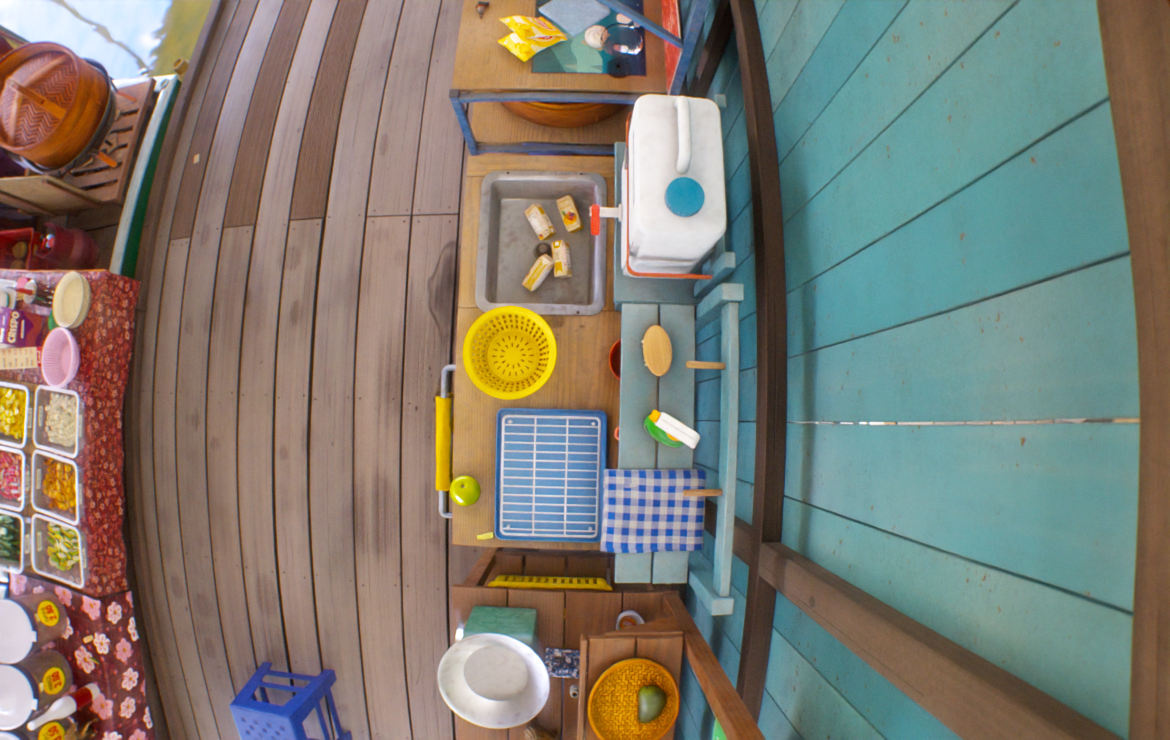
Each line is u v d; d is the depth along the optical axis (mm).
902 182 693
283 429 2359
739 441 1549
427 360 2374
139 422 2362
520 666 1305
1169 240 242
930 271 642
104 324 1977
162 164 2376
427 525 2338
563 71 1549
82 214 2419
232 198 2412
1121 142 267
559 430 1594
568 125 1891
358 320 2381
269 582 2322
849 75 808
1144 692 243
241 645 2304
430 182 2410
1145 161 253
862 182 820
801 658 983
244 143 2430
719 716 861
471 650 1298
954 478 579
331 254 2397
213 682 2290
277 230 2403
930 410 646
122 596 2040
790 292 1194
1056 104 353
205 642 2303
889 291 758
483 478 1592
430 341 2378
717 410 1808
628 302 1414
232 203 2411
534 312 1521
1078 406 359
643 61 1552
